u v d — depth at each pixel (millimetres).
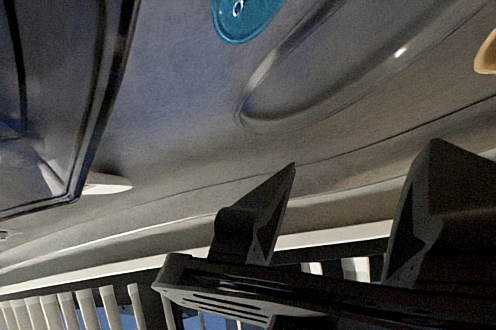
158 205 480
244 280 118
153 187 396
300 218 389
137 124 194
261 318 125
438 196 81
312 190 332
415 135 265
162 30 114
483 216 68
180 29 115
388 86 188
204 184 405
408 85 194
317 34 133
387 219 302
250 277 112
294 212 391
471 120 250
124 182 308
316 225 377
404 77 184
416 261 79
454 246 70
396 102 211
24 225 510
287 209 396
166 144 242
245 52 133
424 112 239
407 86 194
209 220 479
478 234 67
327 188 320
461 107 249
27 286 776
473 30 164
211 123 202
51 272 747
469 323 81
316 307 82
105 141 220
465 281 69
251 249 118
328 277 95
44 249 676
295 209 388
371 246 428
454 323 83
